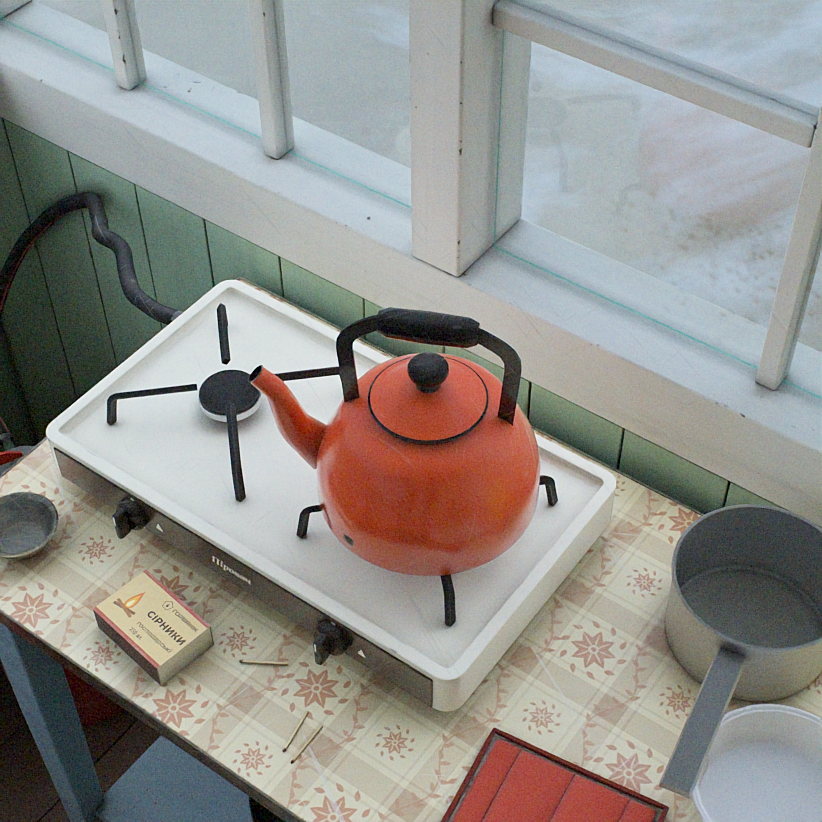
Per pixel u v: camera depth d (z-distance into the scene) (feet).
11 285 6.857
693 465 4.689
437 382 3.897
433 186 4.609
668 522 4.687
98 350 6.737
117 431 4.665
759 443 4.435
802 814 3.992
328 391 4.781
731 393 4.466
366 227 5.004
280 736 4.167
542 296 4.765
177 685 4.283
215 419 4.633
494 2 4.197
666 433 4.668
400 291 5.053
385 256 4.981
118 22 5.329
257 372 4.110
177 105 5.488
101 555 4.607
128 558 4.599
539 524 4.402
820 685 4.274
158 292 6.068
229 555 4.319
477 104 4.388
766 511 4.350
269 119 5.137
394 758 4.118
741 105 3.884
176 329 4.937
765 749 4.127
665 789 4.049
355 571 4.286
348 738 4.161
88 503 4.751
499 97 4.488
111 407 4.619
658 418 4.646
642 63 3.998
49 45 5.763
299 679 4.295
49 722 5.314
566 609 4.460
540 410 4.998
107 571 4.564
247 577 4.329
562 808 3.969
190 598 4.493
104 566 4.578
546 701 4.241
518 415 4.090
